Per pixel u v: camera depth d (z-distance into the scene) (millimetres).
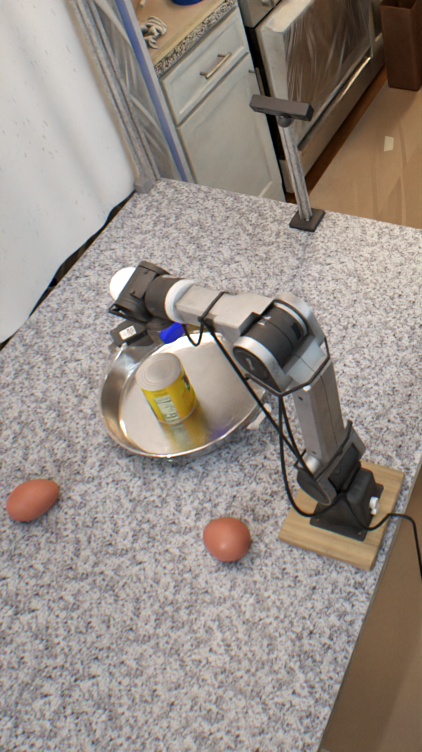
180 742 1014
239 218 1737
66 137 1603
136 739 1019
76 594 1162
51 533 1233
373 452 1302
